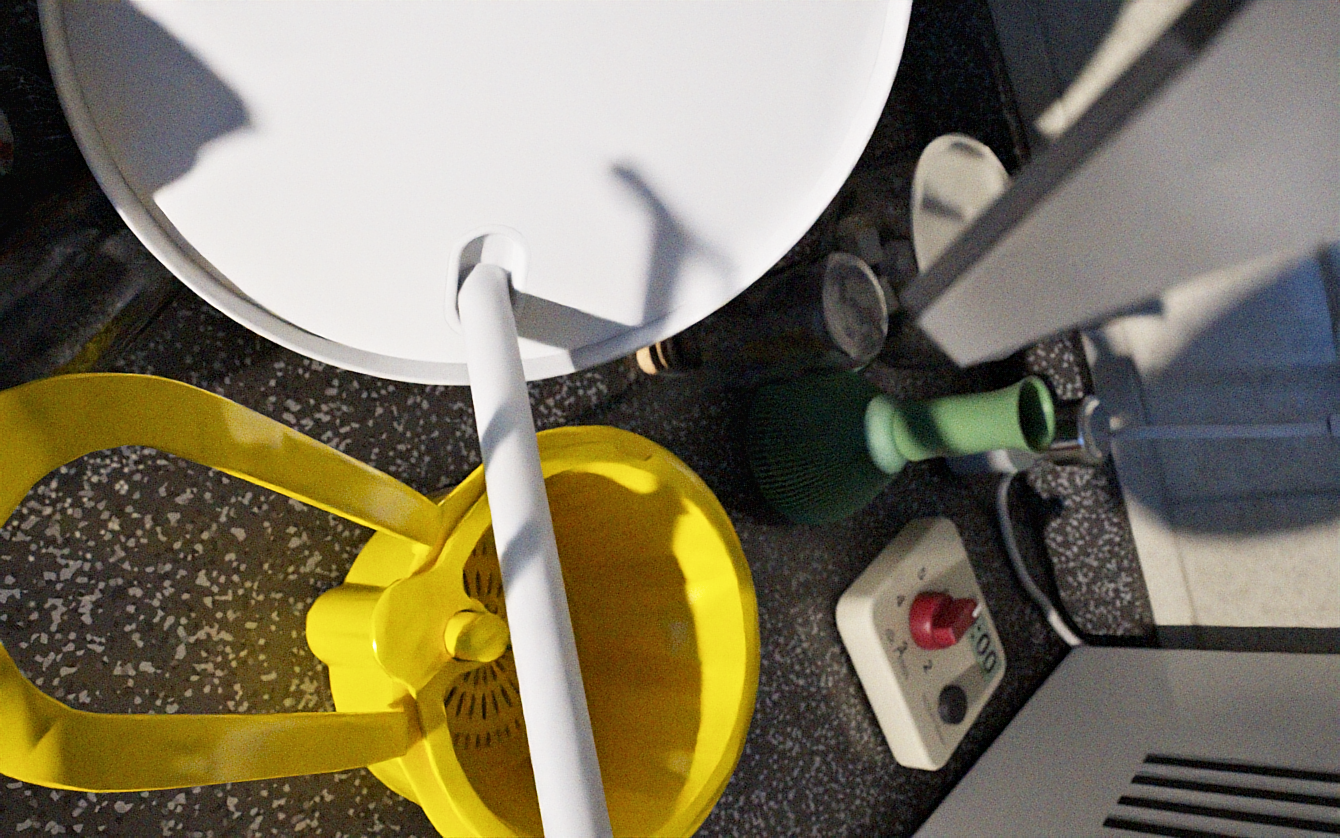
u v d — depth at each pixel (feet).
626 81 0.851
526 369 1.009
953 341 0.224
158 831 0.892
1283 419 1.674
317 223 0.846
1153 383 1.800
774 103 0.910
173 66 0.726
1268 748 1.460
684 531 1.087
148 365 0.931
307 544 1.016
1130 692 1.728
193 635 0.932
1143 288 0.168
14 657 0.832
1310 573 1.724
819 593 1.534
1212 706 1.608
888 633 1.520
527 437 0.873
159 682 0.908
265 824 0.957
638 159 0.904
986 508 1.875
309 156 0.805
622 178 0.912
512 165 0.869
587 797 0.734
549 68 0.821
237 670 0.956
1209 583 1.850
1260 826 1.313
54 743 0.503
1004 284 0.196
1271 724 1.512
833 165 0.972
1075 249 0.174
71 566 0.869
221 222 0.817
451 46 0.784
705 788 1.024
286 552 1.001
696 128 0.902
